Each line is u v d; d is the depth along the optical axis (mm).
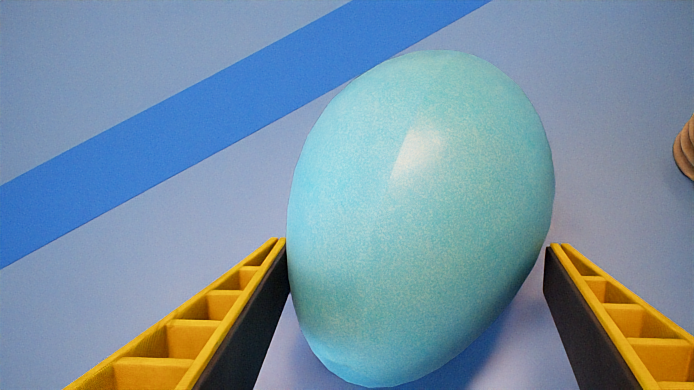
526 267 124
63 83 210
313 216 121
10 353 170
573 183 170
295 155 185
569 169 172
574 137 176
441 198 111
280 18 210
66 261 180
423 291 113
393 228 112
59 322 172
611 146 173
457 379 151
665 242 159
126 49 213
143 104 201
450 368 152
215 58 206
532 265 128
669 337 97
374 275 113
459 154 113
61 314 173
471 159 113
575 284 117
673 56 183
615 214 164
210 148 190
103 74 209
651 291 154
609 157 172
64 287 176
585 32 191
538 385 148
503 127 118
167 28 215
